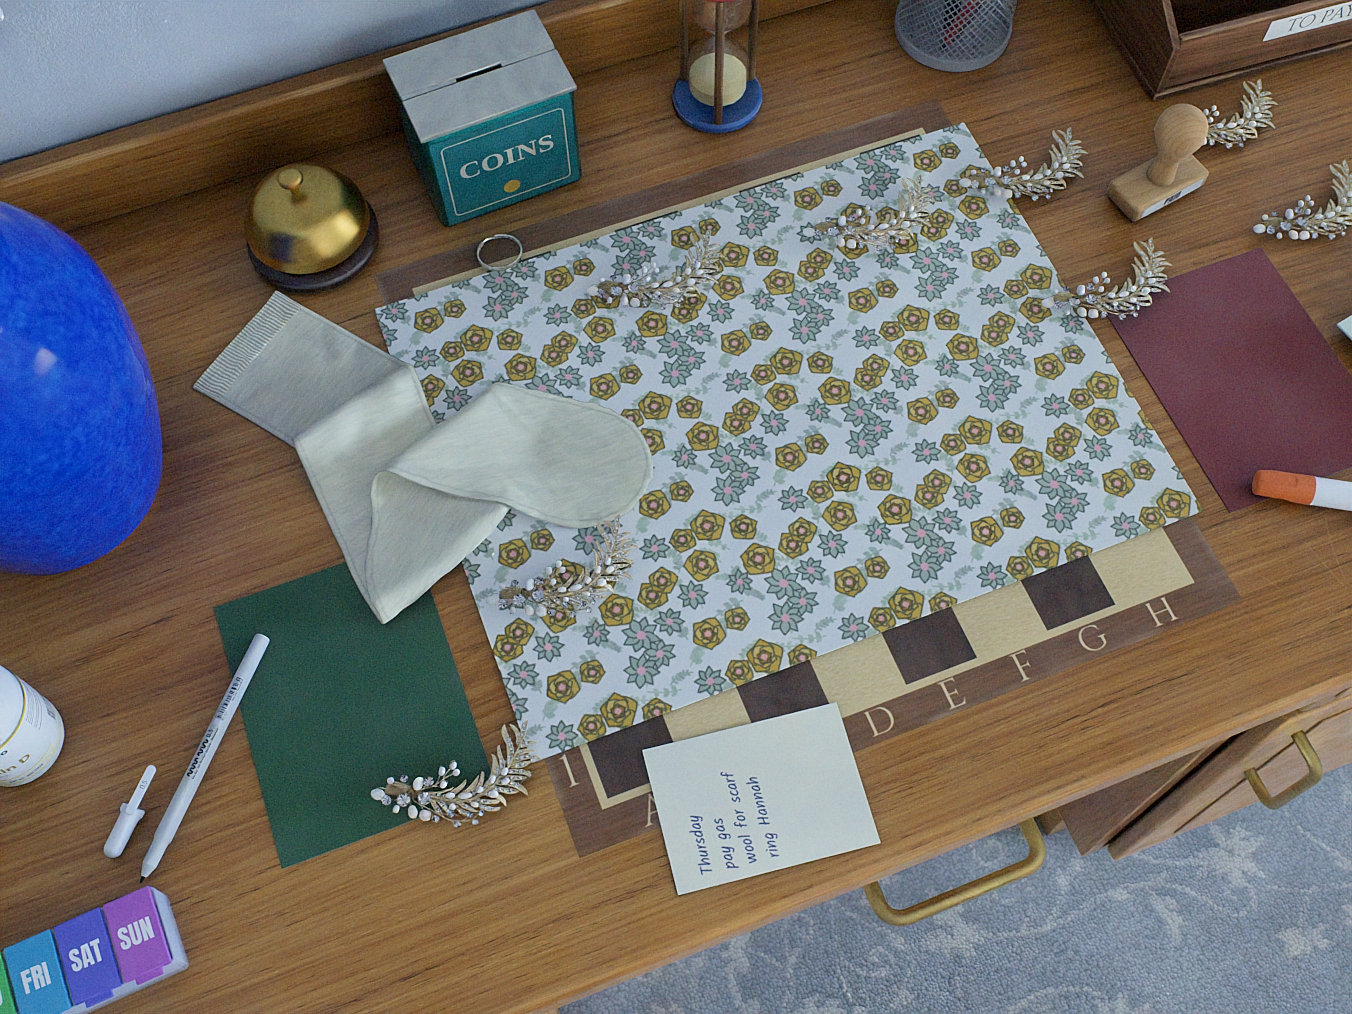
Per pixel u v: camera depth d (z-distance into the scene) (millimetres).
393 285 898
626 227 916
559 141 890
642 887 729
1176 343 870
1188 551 808
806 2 992
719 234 910
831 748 758
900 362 865
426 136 837
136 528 825
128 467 754
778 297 887
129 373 725
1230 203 919
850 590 798
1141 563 805
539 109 858
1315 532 813
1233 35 924
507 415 844
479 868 734
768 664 779
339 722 770
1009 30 974
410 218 922
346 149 949
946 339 872
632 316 882
